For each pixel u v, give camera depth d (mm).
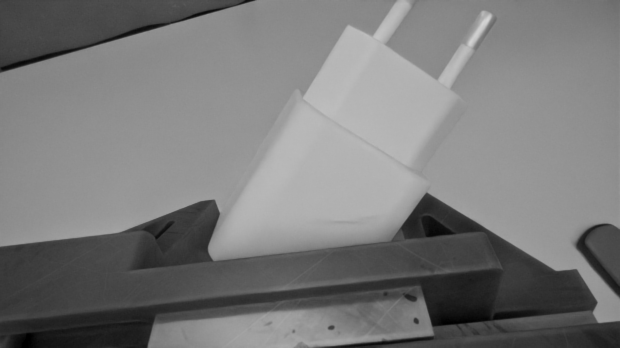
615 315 421
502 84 596
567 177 509
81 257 75
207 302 66
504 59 623
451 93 99
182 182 526
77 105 604
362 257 68
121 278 70
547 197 496
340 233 101
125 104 602
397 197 99
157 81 625
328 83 100
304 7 707
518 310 85
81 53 665
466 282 65
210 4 705
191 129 572
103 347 73
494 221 481
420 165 108
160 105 598
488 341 55
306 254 69
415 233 104
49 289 71
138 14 678
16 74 644
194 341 63
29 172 543
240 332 63
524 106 572
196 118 582
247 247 101
